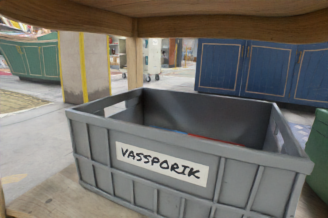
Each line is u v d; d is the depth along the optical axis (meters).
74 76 1.786
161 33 0.757
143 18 0.771
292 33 0.559
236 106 0.577
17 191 0.690
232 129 0.603
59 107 1.786
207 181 0.302
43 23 0.417
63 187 0.463
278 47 1.847
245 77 2.092
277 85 1.968
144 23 0.776
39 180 0.737
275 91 1.995
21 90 2.546
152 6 0.574
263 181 0.261
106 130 0.361
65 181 0.488
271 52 1.900
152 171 0.348
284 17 0.556
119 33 0.710
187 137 0.288
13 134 1.152
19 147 0.993
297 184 0.234
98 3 0.515
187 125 0.669
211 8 0.562
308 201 0.448
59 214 0.381
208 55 2.203
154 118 0.722
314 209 0.431
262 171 0.252
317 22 0.534
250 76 2.070
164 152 0.323
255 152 0.249
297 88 1.876
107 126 0.355
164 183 0.344
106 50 1.970
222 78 2.210
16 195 0.674
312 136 0.493
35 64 3.129
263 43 1.906
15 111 1.600
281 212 0.261
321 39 0.539
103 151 0.392
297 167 0.227
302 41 0.554
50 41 2.761
